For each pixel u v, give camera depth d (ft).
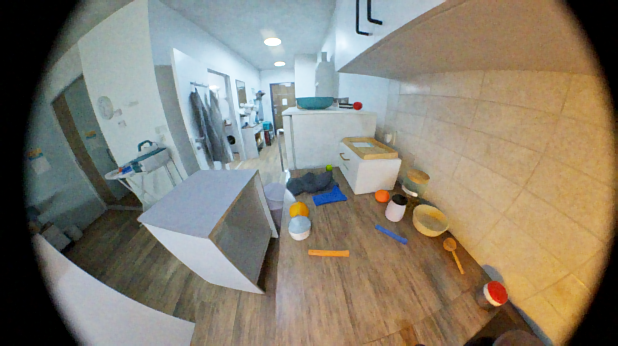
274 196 4.208
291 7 3.821
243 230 4.088
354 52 1.201
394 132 2.220
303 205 1.569
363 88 3.213
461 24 0.346
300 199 1.933
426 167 1.644
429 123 1.499
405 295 0.802
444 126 1.284
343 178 2.443
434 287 0.802
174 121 3.559
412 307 0.710
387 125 2.462
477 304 0.565
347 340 0.579
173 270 2.741
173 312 1.774
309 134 2.511
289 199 1.929
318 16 4.598
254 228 4.203
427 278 0.885
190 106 3.708
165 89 2.932
